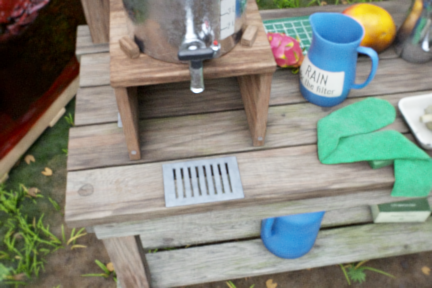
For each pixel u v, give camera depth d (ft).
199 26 2.387
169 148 3.197
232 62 2.595
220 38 2.508
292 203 3.143
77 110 3.411
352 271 5.414
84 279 5.338
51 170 6.288
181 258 4.460
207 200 2.926
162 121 3.350
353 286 5.310
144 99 3.484
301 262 4.443
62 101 6.819
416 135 3.172
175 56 2.530
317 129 3.251
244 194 2.971
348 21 3.213
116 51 2.646
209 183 3.005
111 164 3.113
